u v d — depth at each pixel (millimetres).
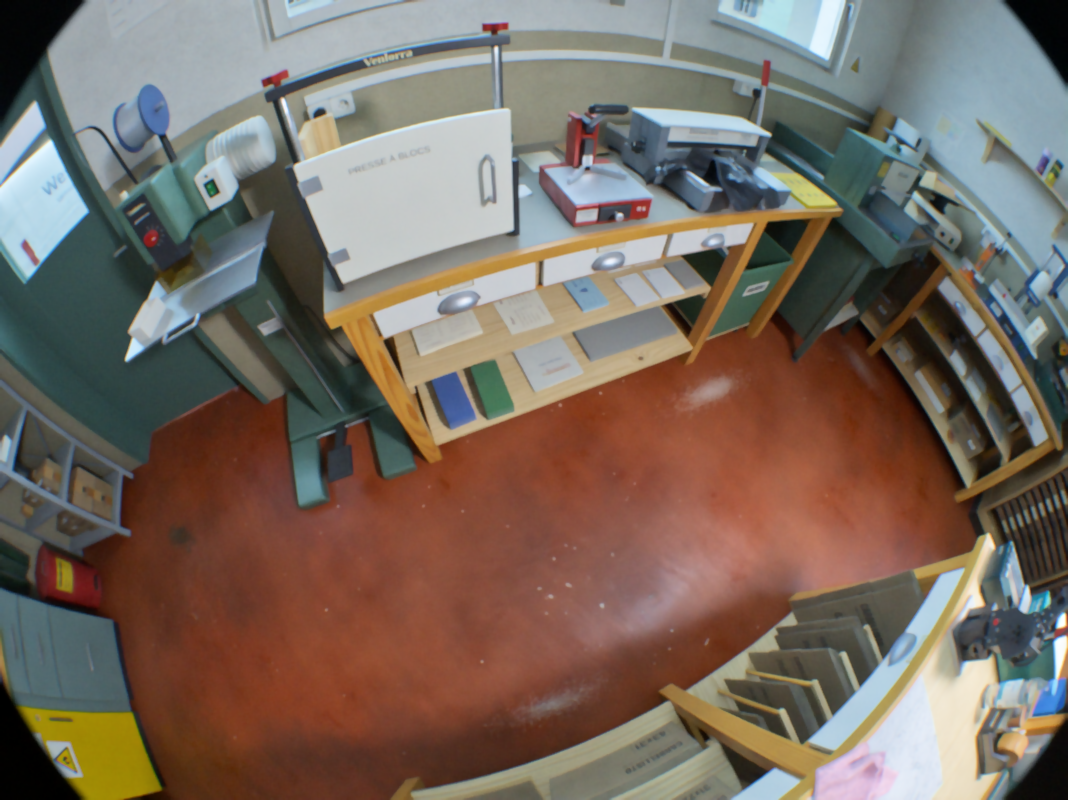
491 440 1474
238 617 1009
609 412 1552
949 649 283
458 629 1106
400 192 553
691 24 793
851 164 925
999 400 1121
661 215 837
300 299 1210
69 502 712
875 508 1309
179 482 1268
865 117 1323
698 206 836
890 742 224
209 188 470
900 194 982
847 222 1080
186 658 841
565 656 1070
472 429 1342
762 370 1696
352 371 1542
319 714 868
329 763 758
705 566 1229
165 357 1148
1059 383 533
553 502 1355
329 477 1193
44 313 497
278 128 679
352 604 1116
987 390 1164
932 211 1075
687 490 1383
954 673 251
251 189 779
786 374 1691
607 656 1069
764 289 1439
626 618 1139
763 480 1402
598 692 1000
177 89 380
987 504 1059
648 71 960
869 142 795
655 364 1685
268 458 1382
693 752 620
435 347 1112
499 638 1097
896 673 341
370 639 1056
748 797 296
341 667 985
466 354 1115
